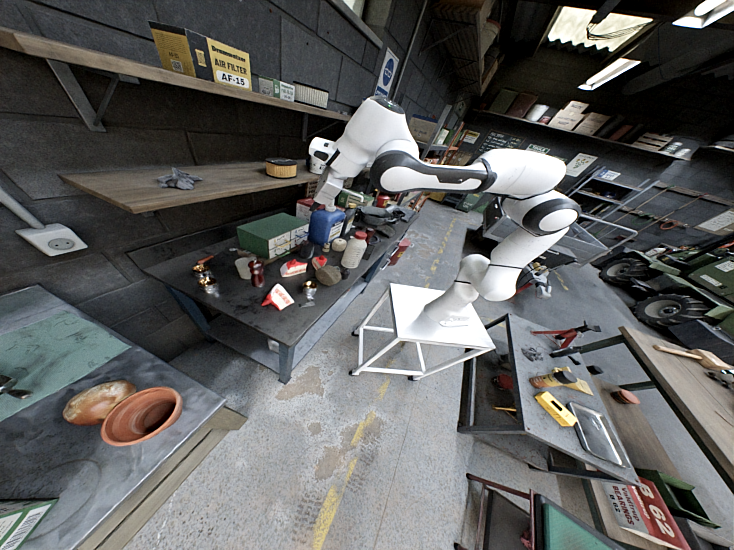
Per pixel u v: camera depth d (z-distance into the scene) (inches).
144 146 22.76
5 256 19.36
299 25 28.61
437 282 98.10
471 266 30.03
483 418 48.61
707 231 164.93
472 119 176.91
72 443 16.13
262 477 36.74
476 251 137.47
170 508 32.11
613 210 169.84
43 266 21.95
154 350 41.83
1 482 14.09
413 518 36.73
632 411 54.50
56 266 22.62
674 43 104.99
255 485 35.82
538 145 171.34
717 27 72.17
